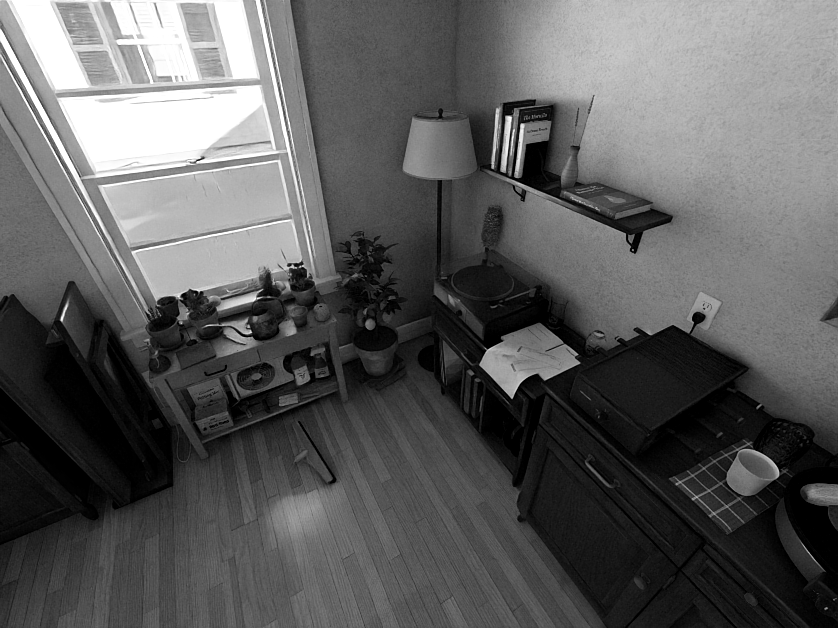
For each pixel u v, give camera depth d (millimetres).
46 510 1612
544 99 1548
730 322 1183
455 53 1938
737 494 936
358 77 1779
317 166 1869
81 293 1684
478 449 2067
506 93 1719
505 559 1638
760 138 991
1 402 1401
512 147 1520
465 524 1756
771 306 1077
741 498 928
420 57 1867
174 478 1954
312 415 2263
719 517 891
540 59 1508
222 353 1789
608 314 1583
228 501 1855
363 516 1790
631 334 1513
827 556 744
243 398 2196
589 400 1099
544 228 1758
